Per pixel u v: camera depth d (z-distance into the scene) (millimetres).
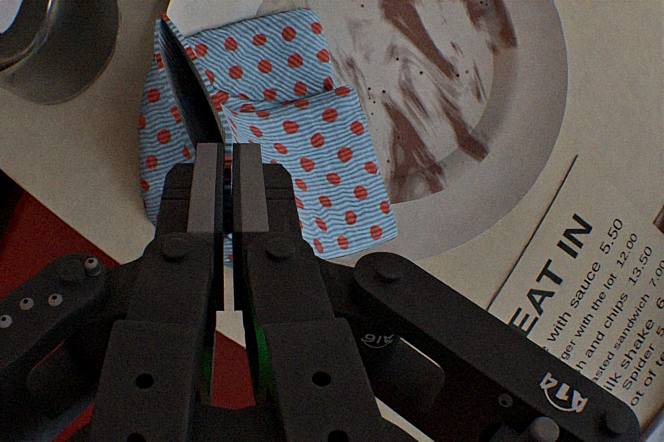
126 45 253
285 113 247
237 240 93
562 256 295
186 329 65
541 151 265
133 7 250
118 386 55
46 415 71
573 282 299
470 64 266
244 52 244
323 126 249
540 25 254
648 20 275
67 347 81
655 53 279
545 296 298
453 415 78
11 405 61
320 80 250
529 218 290
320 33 247
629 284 304
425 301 81
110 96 257
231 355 578
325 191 242
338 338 67
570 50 274
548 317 301
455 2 259
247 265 84
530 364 72
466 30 262
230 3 241
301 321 71
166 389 56
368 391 60
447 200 267
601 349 311
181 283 78
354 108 249
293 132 247
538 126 264
